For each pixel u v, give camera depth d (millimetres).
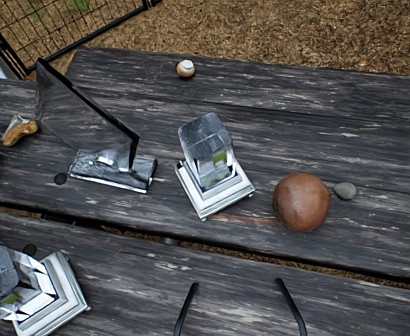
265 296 483
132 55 1137
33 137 640
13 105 677
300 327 426
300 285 484
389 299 466
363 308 464
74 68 1139
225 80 1054
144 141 611
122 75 1105
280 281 479
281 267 497
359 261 490
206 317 479
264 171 563
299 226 472
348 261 491
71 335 486
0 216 578
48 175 602
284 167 563
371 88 990
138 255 525
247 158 577
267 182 554
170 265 514
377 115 951
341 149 567
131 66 1117
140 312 490
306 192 461
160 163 589
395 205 518
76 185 588
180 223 540
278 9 1785
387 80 996
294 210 464
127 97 657
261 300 481
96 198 573
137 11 1852
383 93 979
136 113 639
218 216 539
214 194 509
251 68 1064
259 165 569
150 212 553
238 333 467
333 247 502
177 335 436
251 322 471
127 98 656
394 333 448
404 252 489
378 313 460
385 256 489
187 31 1783
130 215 554
